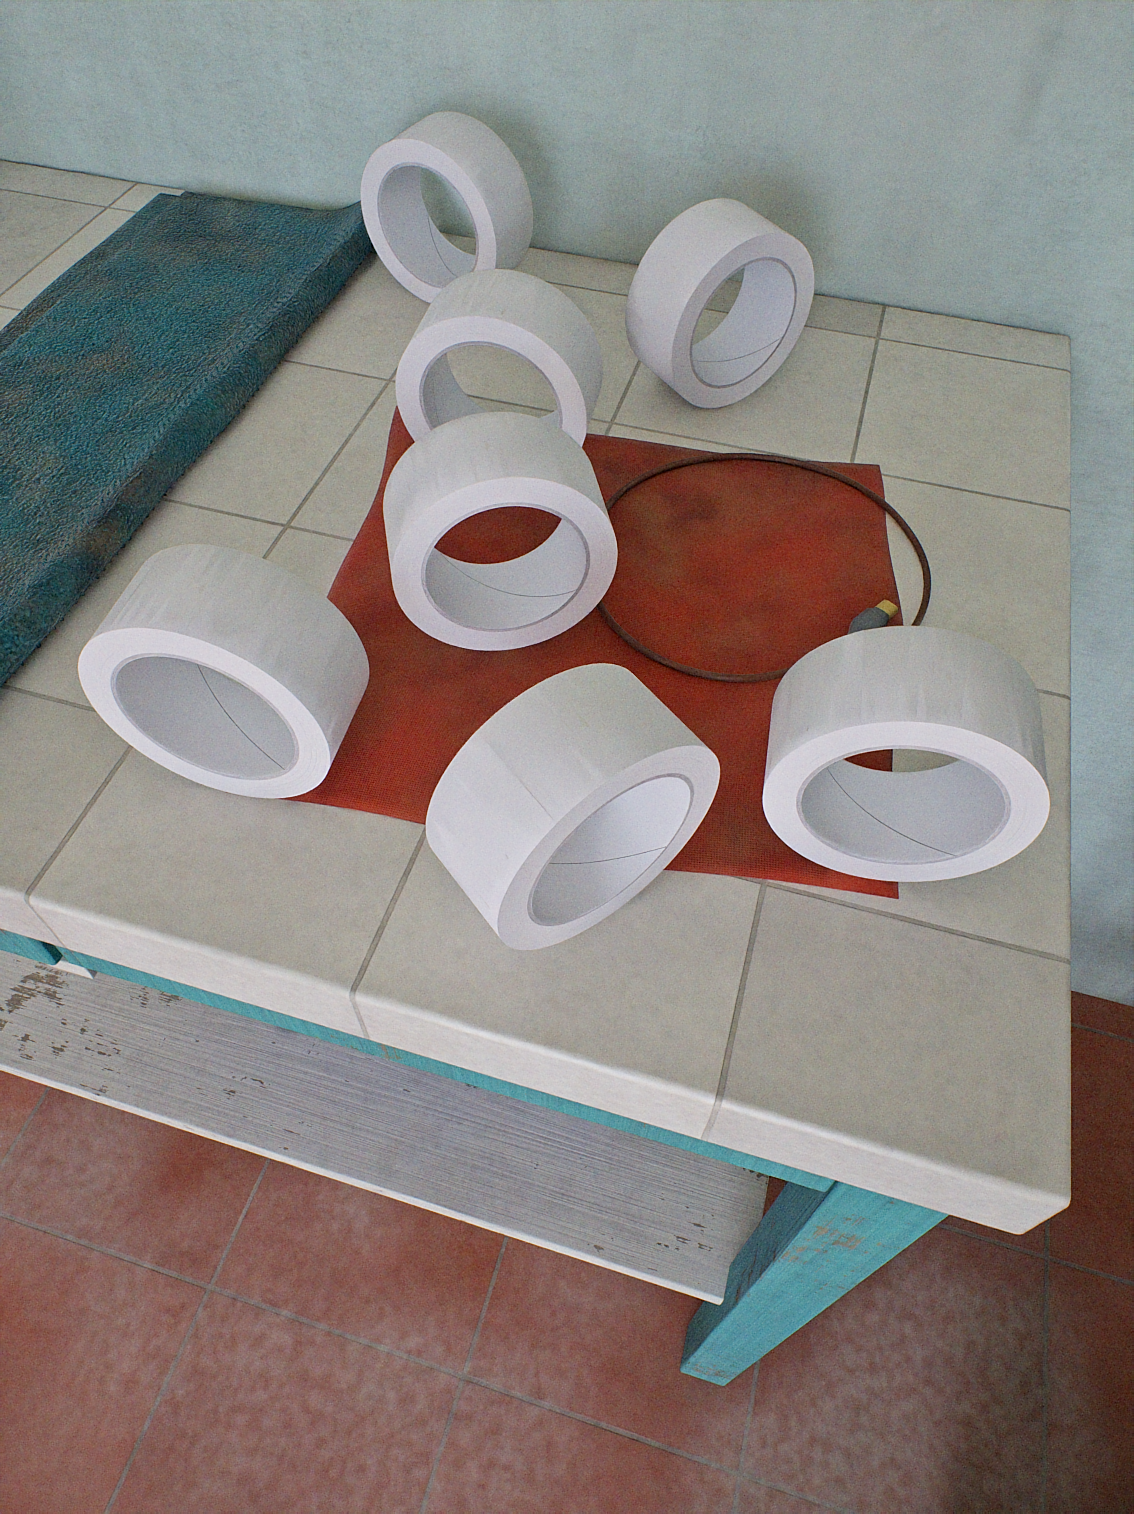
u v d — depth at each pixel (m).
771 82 0.644
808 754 0.383
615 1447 1.047
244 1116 0.923
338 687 0.416
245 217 0.765
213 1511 1.010
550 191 0.736
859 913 0.432
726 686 0.507
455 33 0.674
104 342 0.665
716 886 0.439
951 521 0.586
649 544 0.569
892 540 0.575
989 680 0.373
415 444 0.466
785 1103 0.383
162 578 0.397
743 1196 0.888
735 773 0.474
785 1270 0.626
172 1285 1.130
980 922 0.430
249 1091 0.936
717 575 0.555
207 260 0.730
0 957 1.012
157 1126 1.233
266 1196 1.187
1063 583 0.556
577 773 0.343
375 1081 0.944
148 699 0.441
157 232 0.750
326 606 0.414
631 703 0.367
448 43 0.680
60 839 0.447
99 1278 1.133
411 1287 1.133
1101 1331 1.118
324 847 0.447
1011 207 0.659
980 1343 1.109
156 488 0.566
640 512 0.585
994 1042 0.399
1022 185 0.648
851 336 0.701
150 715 0.441
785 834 0.427
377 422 0.633
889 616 0.526
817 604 0.542
